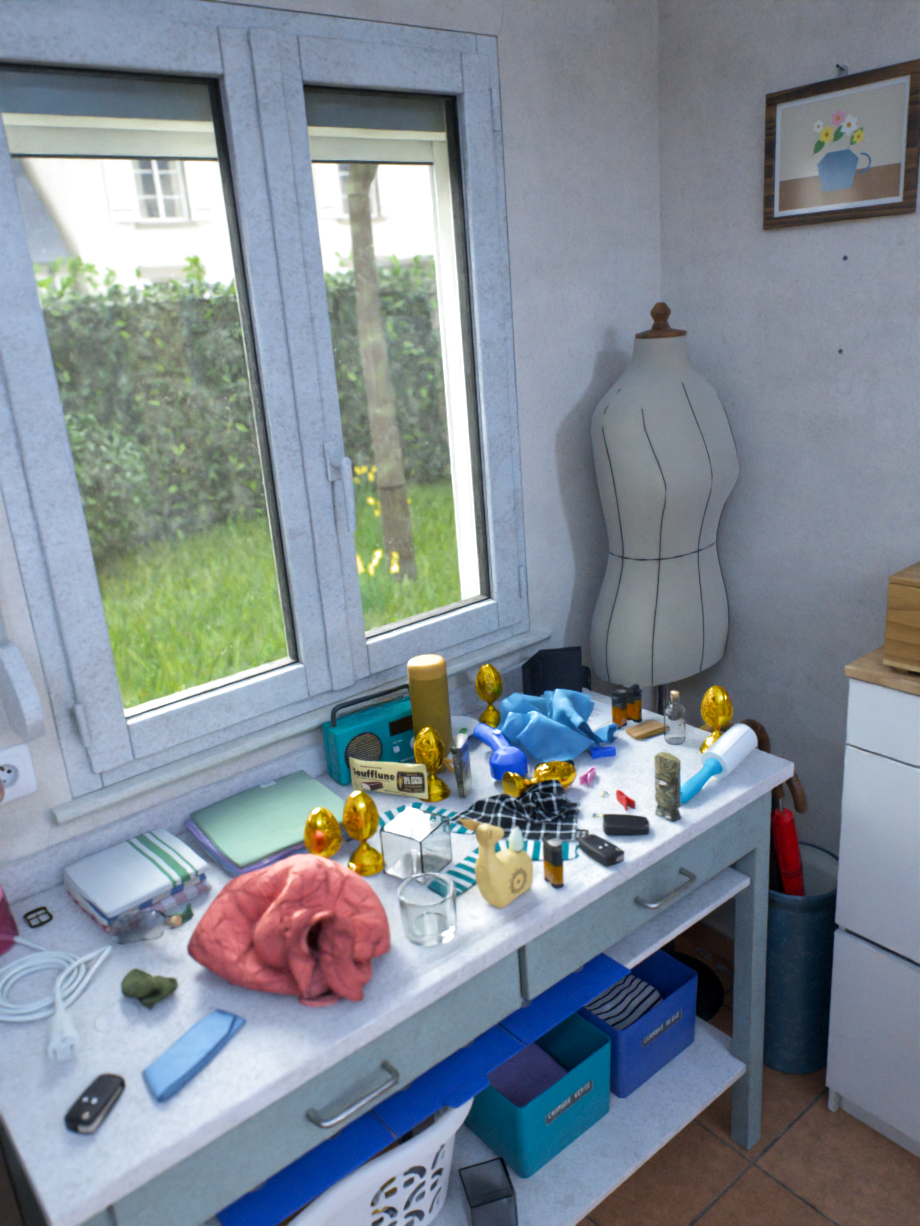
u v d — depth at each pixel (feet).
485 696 6.228
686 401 6.232
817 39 5.689
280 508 5.392
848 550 6.389
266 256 4.982
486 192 5.785
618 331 6.828
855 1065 6.345
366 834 4.737
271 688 5.530
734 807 5.248
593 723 6.257
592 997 4.873
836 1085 6.518
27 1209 5.037
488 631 6.531
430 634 6.209
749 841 5.533
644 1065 6.084
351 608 5.772
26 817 4.838
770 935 6.735
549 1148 5.608
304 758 5.760
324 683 5.758
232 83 4.692
